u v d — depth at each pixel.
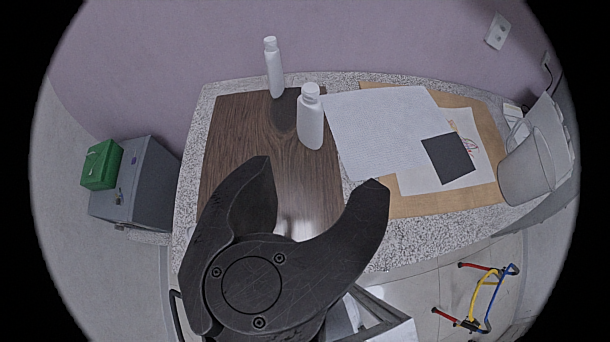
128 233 0.671
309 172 0.335
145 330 0.542
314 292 0.065
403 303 0.903
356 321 0.764
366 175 0.329
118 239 0.626
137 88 0.392
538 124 0.337
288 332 0.062
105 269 0.468
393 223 0.299
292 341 0.059
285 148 0.354
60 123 0.262
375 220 0.093
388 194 0.114
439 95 0.418
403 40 0.354
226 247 0.081
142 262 0.765
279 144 0.358
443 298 0.882
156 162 0.571
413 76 0.450
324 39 0.364
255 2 0.271
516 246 0.931
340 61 0.422
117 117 0.467
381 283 0.967
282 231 0.295
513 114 0.417
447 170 0.330
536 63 0.218
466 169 0.331
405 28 0.323
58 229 0.214
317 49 0.388
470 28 0.271
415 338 0.247
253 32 0.333
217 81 0.443
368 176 0.327
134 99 0.424
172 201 0.653
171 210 0.639
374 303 0.432
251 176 0.121
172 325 0.799
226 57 0.381
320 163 0.342
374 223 0.091
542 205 0.471
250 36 0.341
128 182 0.465
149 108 0.477
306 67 0.436
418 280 0.955
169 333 0.728
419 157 0.342
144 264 0.777
